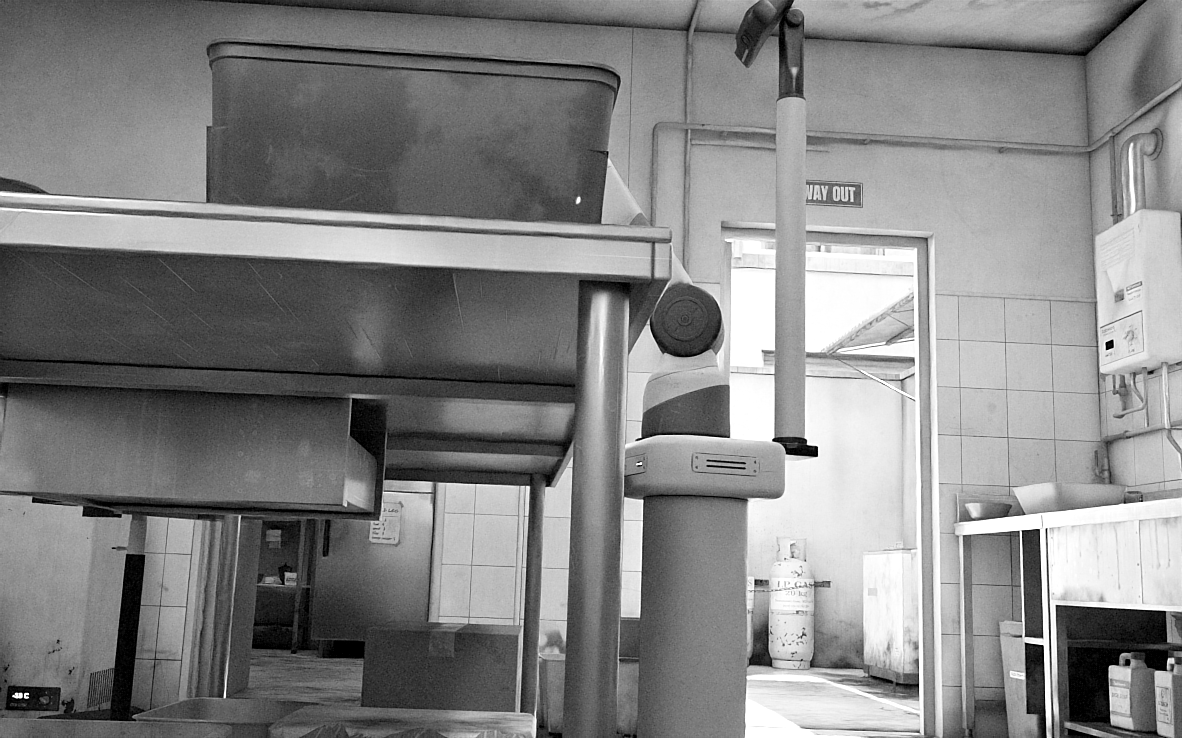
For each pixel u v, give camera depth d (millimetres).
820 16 4823
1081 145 5008
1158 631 4134
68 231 799
